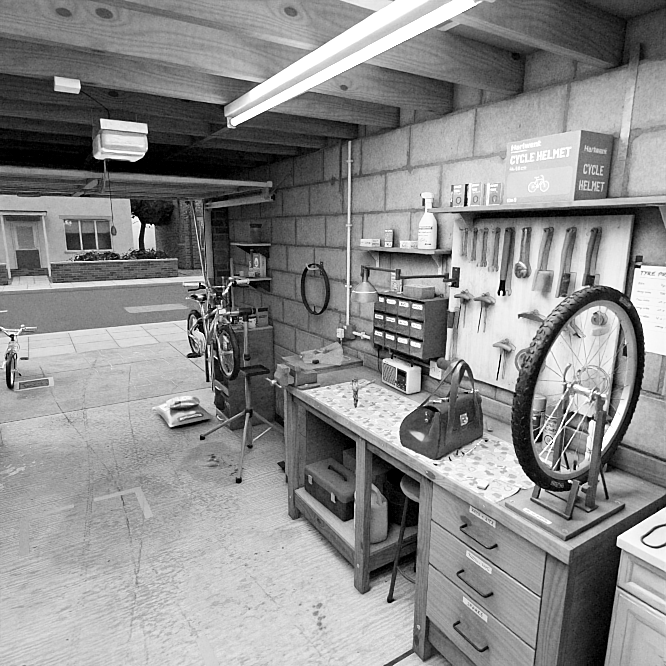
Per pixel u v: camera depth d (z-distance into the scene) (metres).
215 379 4.534
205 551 2.681
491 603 1.632
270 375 4.402
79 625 2.178
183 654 2.030
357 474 2.276
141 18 1.570
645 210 1.632
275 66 1.834
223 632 2.142
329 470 2.837
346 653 2.037
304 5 1.443
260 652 2.041
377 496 2.392
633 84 1.619
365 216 2.977
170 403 4.462
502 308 2.129
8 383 5.290
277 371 2.660
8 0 1.385
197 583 2.439
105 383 5.608
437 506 1.812
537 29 1.422
